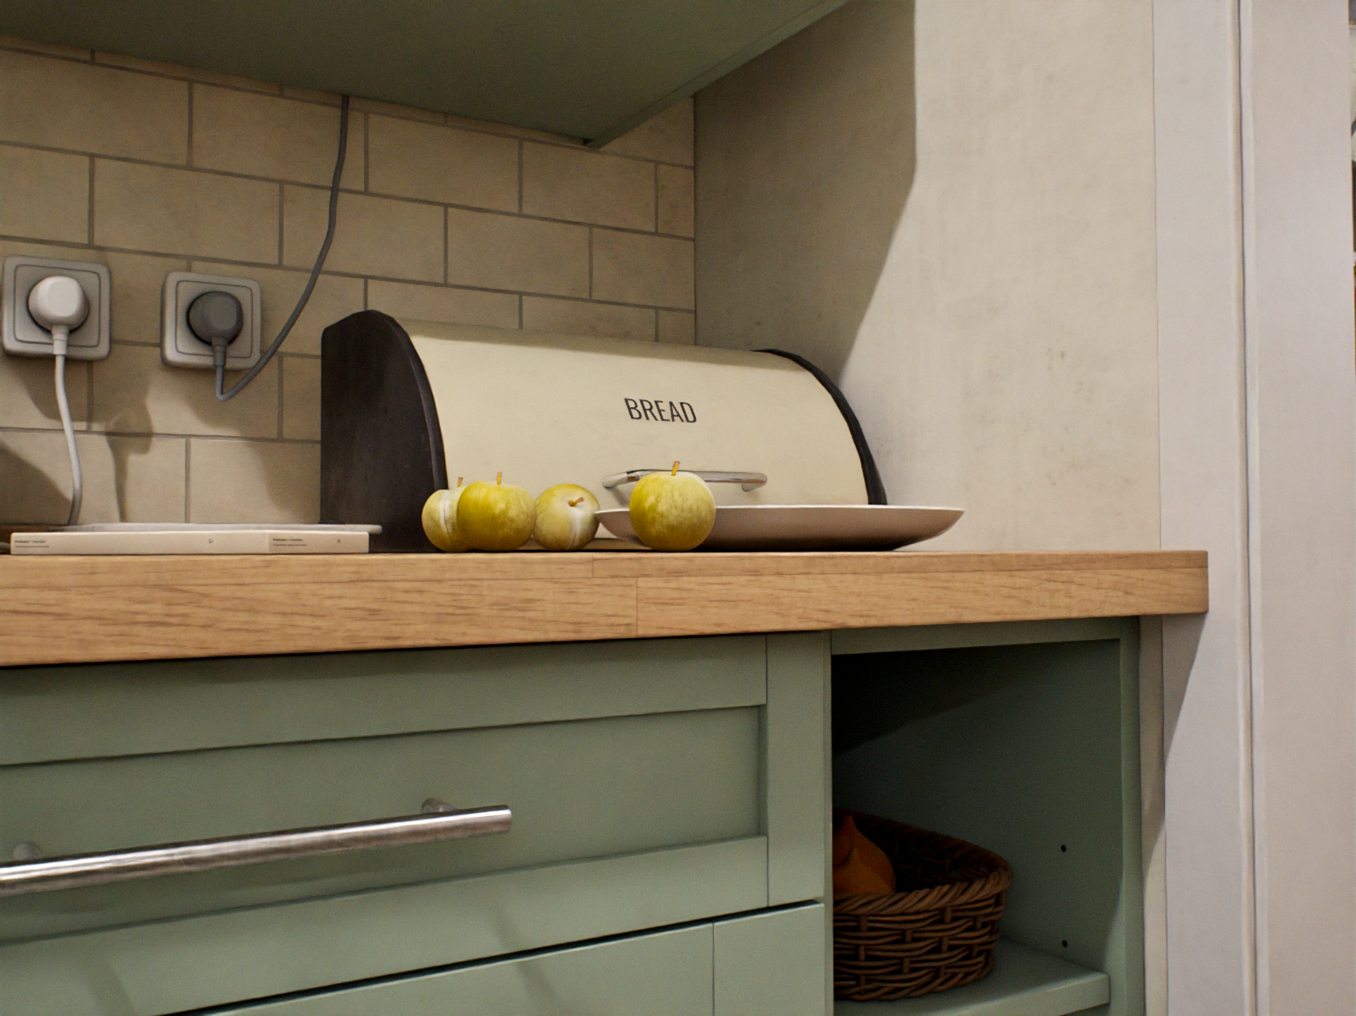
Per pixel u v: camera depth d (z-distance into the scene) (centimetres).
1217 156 77.8
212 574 48.2
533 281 122.6
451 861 57.8
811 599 62.6
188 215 106.6
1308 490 78.8
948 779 96.2
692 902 63.3
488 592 53.9
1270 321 77.4
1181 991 79.4
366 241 114.3
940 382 100.5
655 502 62.0
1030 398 92.3
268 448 109.4
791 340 117.7
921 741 98.9
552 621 55.4
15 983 48.0
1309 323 79.4
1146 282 83.7
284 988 53.1
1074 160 89.1
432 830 51.9
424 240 117.1
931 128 101.7
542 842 60.1
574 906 60.0
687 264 131.6
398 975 56.3
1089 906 84.6
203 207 107.2
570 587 55.9
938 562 66.9
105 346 99.5
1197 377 78.9
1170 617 80.4
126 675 50.3
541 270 123.1
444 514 75.2
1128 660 83.0
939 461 100.5
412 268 116.5
